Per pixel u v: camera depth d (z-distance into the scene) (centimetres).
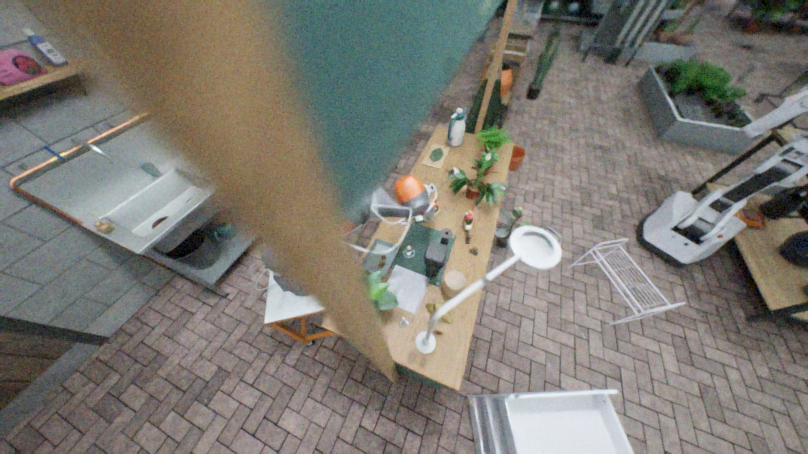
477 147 192.1
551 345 188.0
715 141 330.8
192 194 195.4
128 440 154.9
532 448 98.0
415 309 114.9
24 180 134.0
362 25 16.0
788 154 167.7
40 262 148.0
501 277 222.5
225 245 218.3
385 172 28.1
